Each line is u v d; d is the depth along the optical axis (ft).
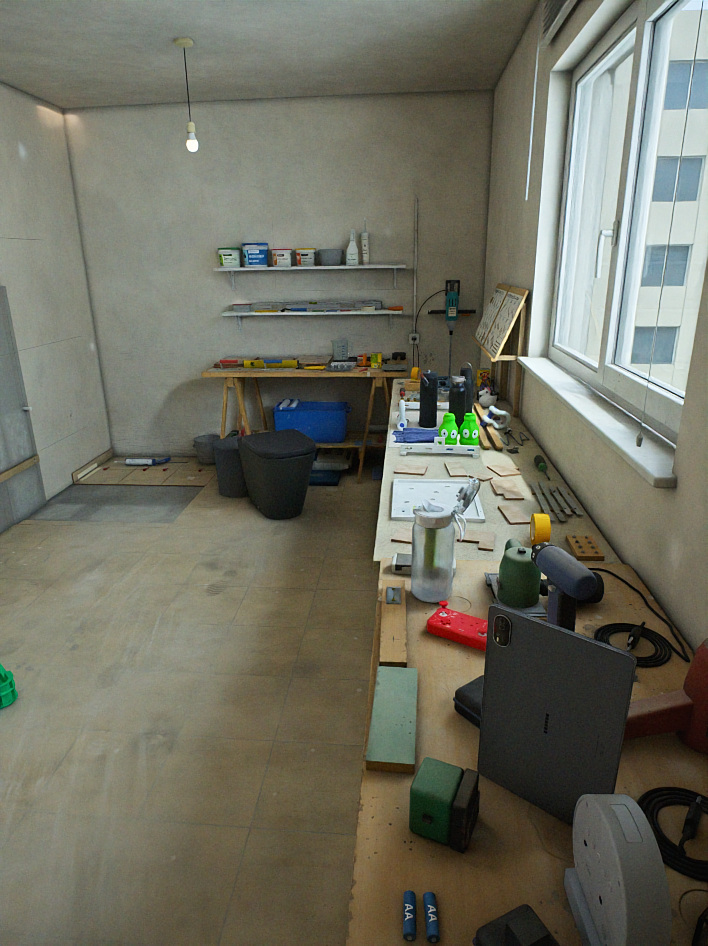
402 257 14.313
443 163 13.577
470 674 3.570
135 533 11.847
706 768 2.875
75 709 7.159
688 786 2.779
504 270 11.408
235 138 13.790
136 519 12.579
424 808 2.499
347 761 6.352
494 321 10.569
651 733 2.987
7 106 11.976
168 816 5.745
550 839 2.540
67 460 14.393
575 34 6.671
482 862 2.448
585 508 6.120
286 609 9.166
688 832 2.473
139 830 5.605
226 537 11.609
